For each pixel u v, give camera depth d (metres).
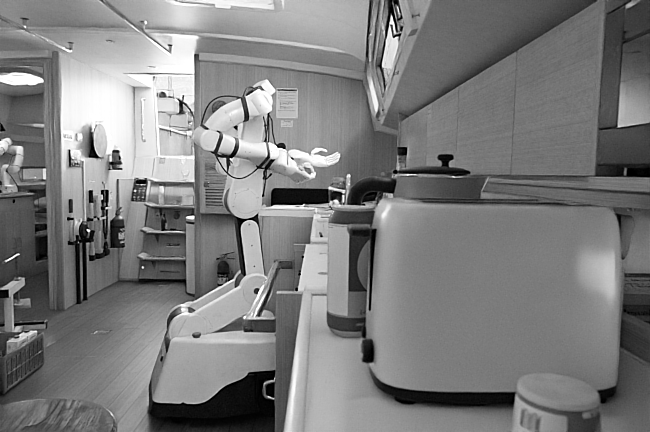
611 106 0.663
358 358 0.590
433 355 0.462
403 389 0.470
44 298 4.375
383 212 0.508
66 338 3.363
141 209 5.335
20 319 3.763
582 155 0.931
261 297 1.061
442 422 0.442
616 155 0.650
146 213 5.322
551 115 1.060
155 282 5.065
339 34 2.908
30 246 5.199
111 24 3.156
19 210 4.999
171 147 6.811
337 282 0.656
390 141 3.961
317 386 0.511
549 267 0.460
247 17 2.828
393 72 2.156
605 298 0.469
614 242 0.472
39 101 5.489
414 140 2.595
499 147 1.363
